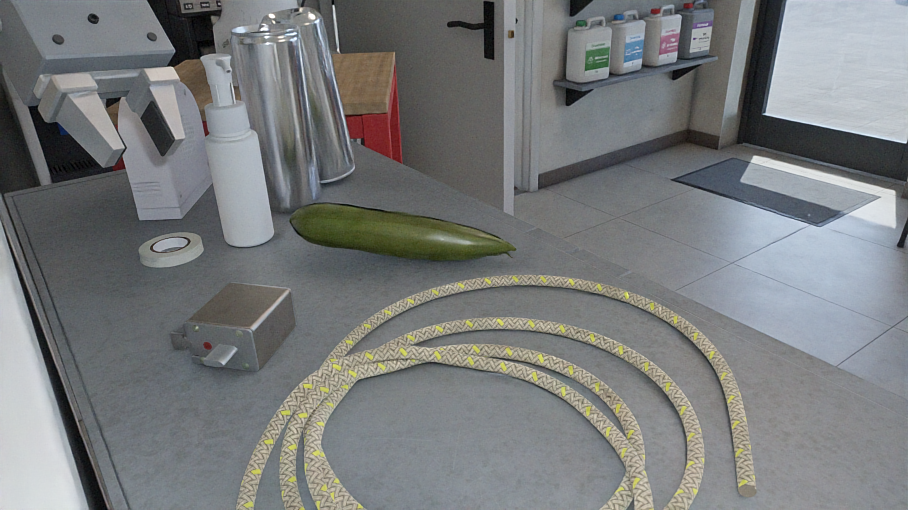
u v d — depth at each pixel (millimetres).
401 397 368
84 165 1938
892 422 339
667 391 358
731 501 297
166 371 397
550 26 3173
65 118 405
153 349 419
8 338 194
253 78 550
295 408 352
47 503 138
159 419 359
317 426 328
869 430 334
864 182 3433
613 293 450
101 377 394
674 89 3889
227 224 536
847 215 3081
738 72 3822
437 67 2082
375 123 919
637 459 300
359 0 2352
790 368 380
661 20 3373
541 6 3082
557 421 347
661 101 3858
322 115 630
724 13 3703
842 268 2638
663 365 386
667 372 380
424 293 455
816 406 351
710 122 3966
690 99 4011
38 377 178
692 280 2592
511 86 1865
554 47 3234
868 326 2274
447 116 2116
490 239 496
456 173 2168
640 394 364
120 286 494
